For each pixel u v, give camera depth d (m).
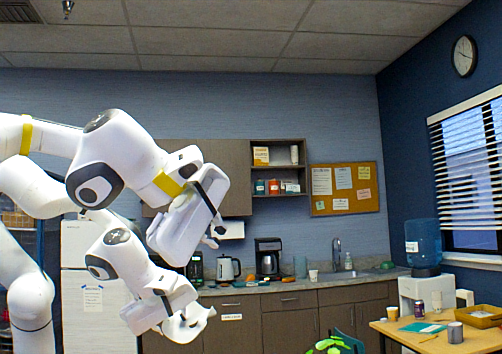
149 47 3.657
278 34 3.551
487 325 2.222
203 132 4.171
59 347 3.311
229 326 3.177
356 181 4.342
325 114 4.491
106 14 3.012
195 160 0.765
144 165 0.734
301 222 4.128
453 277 3.032
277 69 4.400
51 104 3.912
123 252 1.004
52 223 3.322
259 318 3.244
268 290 3.308
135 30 3.308
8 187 1.018
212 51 3.831
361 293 3.469
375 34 3.650
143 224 3.807
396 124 4.229
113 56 3.805
